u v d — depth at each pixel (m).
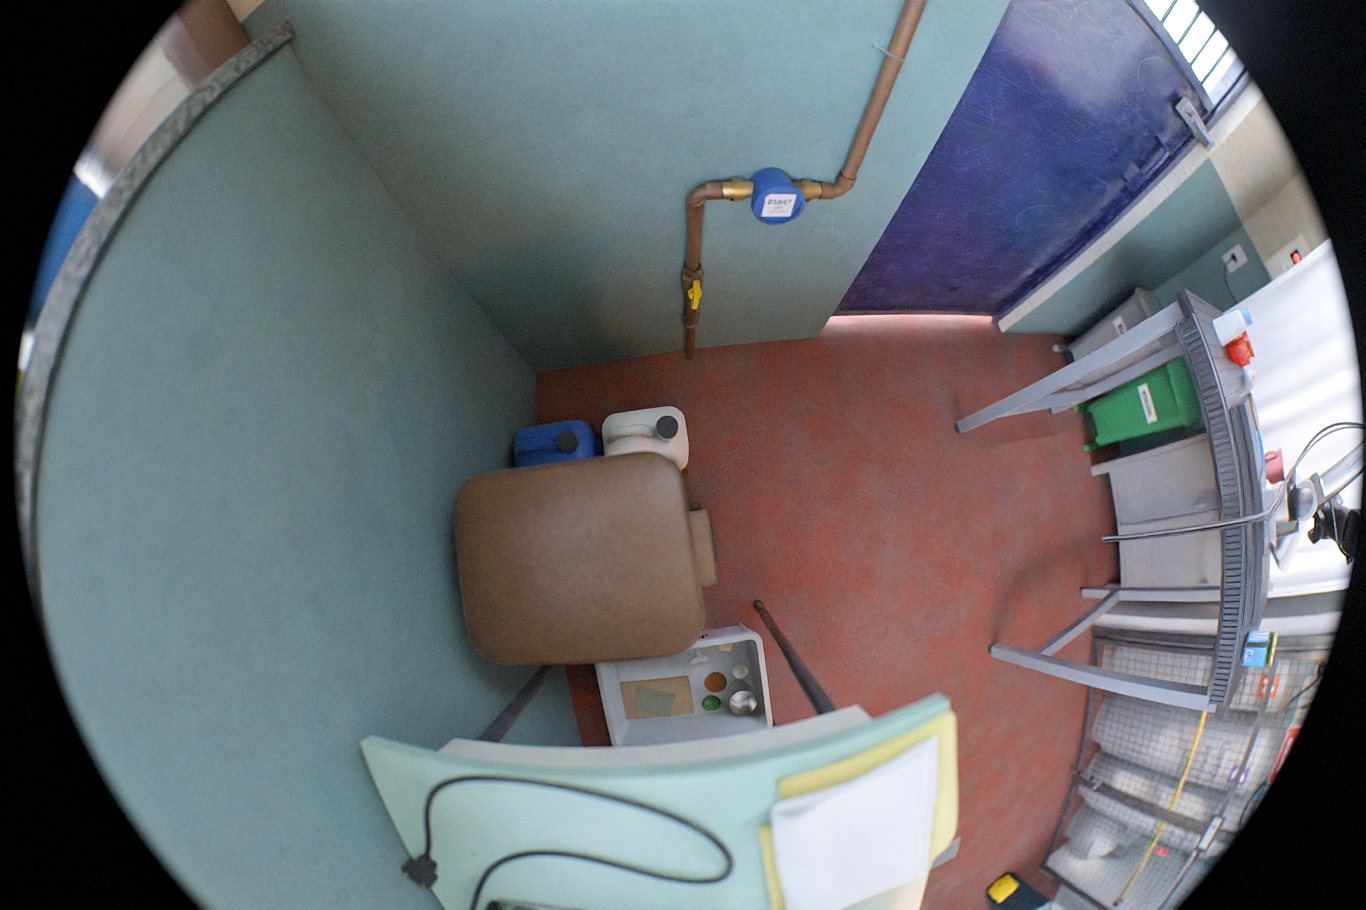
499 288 0.698
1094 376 1.022
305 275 0.254
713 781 0.216
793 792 0.208
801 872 0.170
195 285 0.109
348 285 0.332
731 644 0.900
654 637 0.444
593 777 0.218
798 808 0.197
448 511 0.553
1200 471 0.479
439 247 0.537
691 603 0.459
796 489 1.041
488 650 0.436
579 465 0.500
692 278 0.732
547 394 1.099
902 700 0.887
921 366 1.137
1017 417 1.103
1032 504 1.027
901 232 0.757
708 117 0.405
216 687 0.090
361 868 0.112
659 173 0.501
